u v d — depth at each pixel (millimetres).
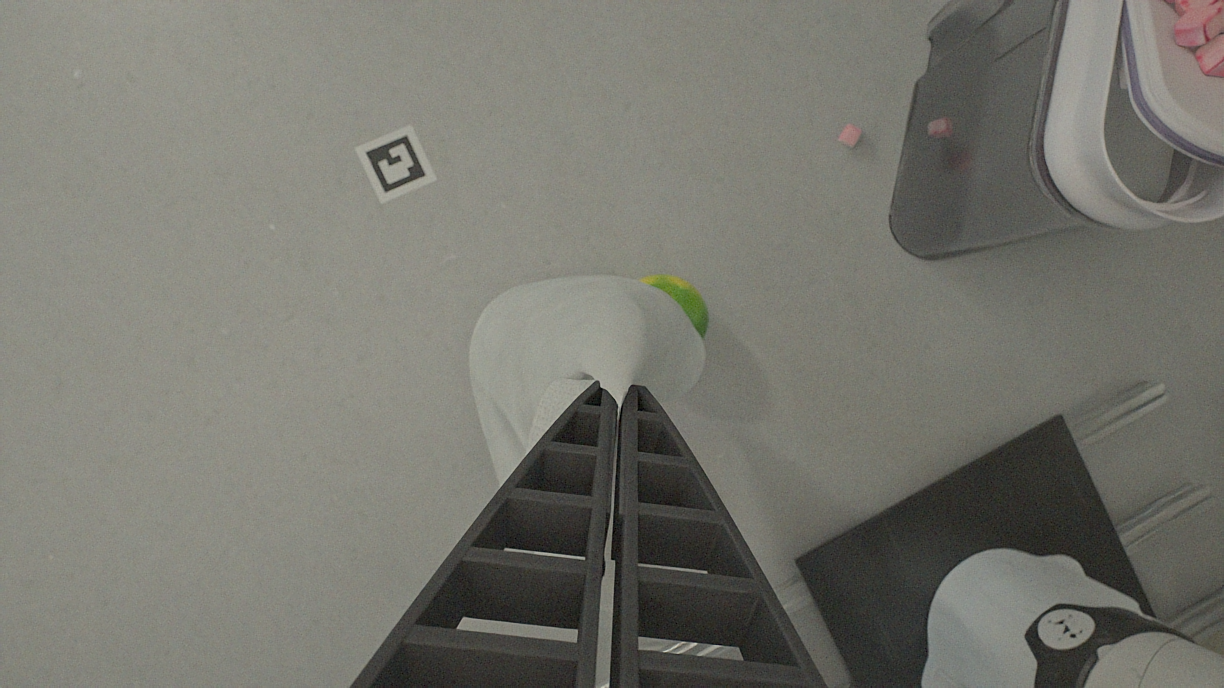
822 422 562
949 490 546
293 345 514
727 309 553
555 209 537
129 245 501
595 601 96
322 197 517
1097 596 474
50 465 494
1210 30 310
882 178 569
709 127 552
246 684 508
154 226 503
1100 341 591
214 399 507
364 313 520
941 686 534
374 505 520
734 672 88
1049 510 556
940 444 573
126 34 502
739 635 109
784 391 558
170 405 503
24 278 493
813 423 561
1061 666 421
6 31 492
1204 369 603
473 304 529
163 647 502
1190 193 372
